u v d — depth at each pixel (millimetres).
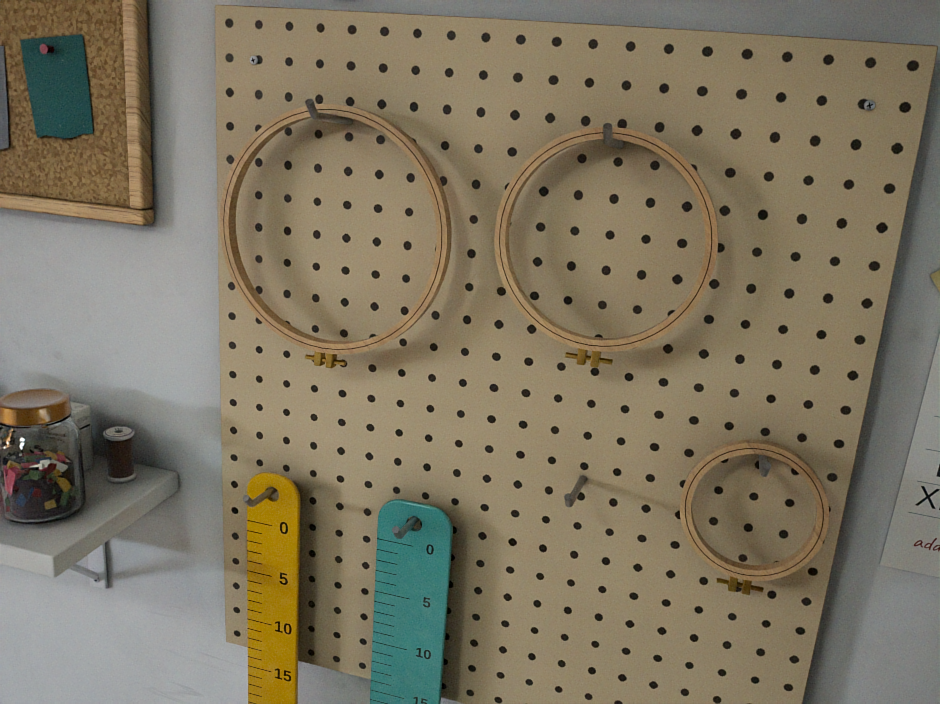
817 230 629
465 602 794
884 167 606
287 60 707
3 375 909
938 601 698
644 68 633
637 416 703
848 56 594
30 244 855
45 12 769
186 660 941
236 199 728
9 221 855
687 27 640
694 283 663
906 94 590
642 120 643
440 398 747
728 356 670
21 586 982
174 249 811
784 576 703
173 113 775
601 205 667
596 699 782
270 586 817
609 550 740
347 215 728
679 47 623
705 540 714
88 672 988
